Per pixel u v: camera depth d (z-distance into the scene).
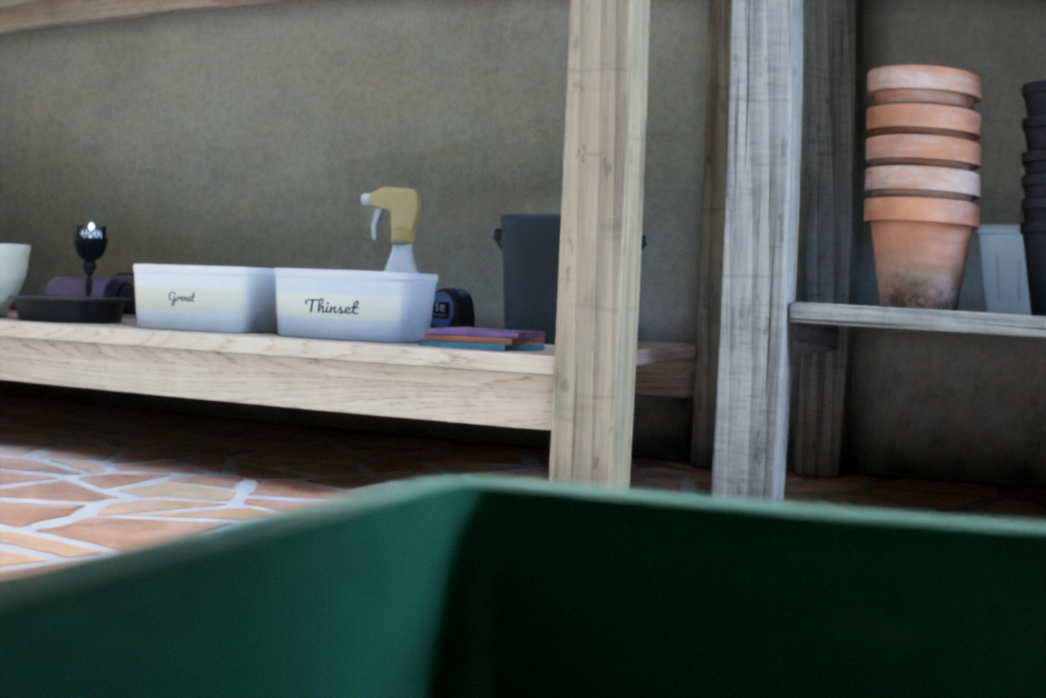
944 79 1.439
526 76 2.144
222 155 2.368
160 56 2.418
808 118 1.974
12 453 1.733
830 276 1.899
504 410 1.454
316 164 2.294
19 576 0.148
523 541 0.248
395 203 1.910
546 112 2.133
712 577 0.235
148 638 0.162
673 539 0.238
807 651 0.227
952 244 1.464
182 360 1.613
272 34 2.322
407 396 1.498
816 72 1.895
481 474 1.801
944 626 0.219
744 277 1.419
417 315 1.599
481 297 2.185
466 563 0.248
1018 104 1.851
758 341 1.416
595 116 1.384
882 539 0.224
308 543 0.199
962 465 1.902
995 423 1.882
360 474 1.754
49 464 1.667
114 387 1.655
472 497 0.249
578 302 1.398
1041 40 1.832
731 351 1.427
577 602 0.244
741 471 1.427
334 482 1.660
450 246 2.203
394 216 1.911
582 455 1.401
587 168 1.390
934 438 1.918
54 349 1.693
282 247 2.324
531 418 1.443
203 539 0.180
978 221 1.482
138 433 2.057
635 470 1.923
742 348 1.423
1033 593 0.213
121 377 1.650
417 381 1.493
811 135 1.902
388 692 0.222
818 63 1.893
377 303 1.560
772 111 1.401
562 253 1.403
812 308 1.407
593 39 1.382
